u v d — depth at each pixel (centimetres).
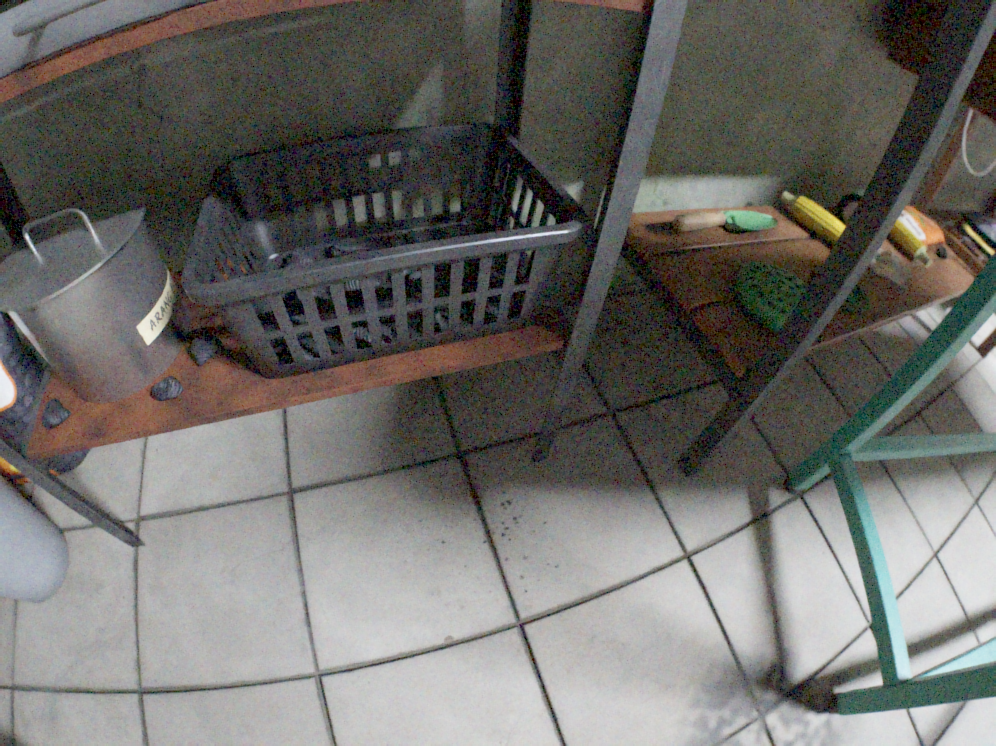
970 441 48.5
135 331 34.0
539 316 45.1
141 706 37.1
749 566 51.9
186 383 38.1
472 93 51.2
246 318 31.3
